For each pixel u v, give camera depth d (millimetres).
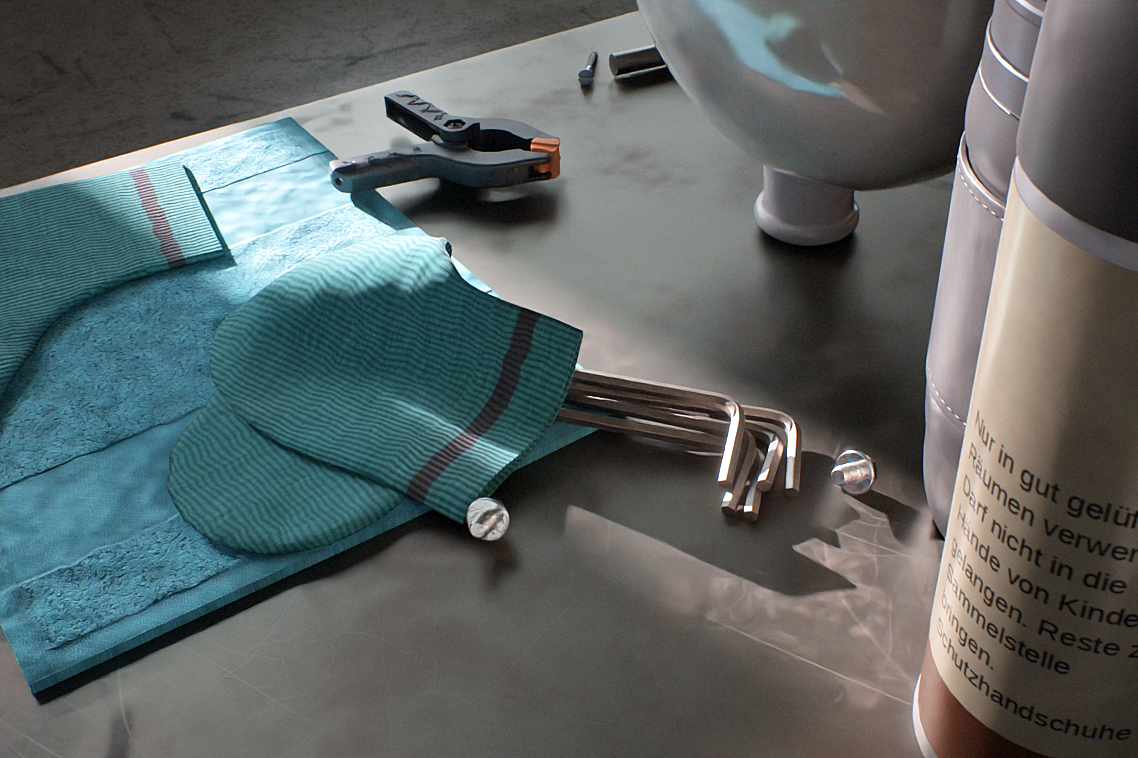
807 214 521
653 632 386
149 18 2659
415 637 387
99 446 448
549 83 643
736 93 459
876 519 417
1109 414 259
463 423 445
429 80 649
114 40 2588
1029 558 288
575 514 423
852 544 410
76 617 392
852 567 403
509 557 410
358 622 392
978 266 344
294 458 436
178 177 573
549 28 2571
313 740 361
